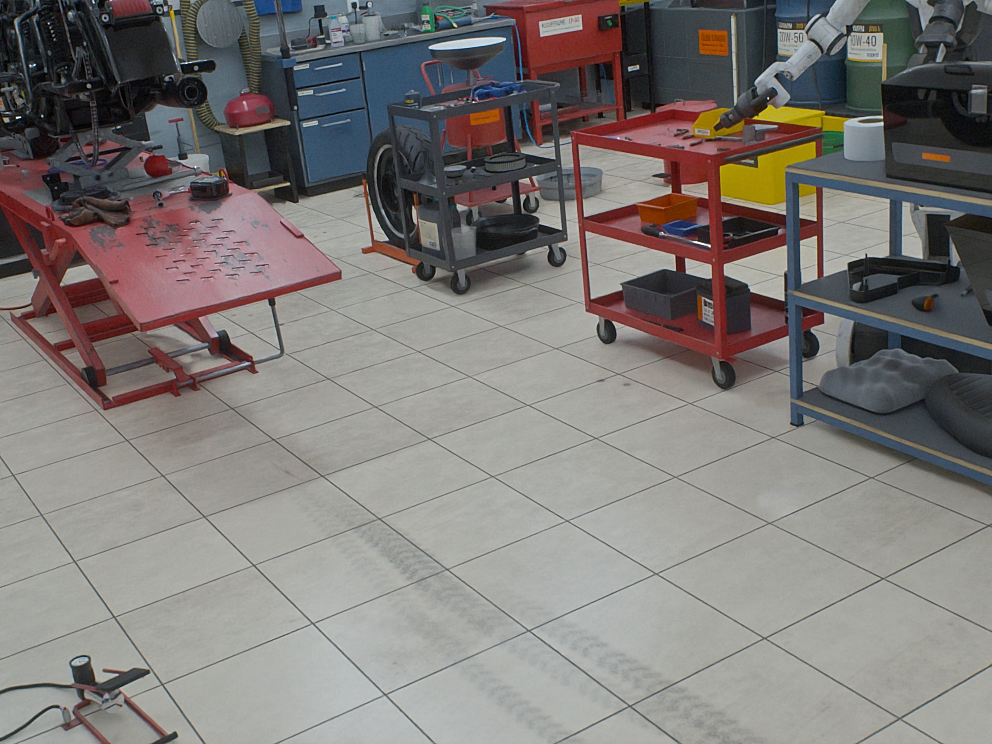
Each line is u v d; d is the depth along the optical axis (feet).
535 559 11.443
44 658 10.738
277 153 26.516
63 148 16.803
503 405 14.934
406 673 9.969
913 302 11.971
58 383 17.341
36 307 20.059
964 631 9.715
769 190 22.180
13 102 19.547
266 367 17.064
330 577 11.526
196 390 16.484
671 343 16.300
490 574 11.276
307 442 14.509
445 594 11.034
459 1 28.510
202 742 9.415
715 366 14.650
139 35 14.001
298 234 14.547
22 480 14.341
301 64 25.850
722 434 13.533
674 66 31.103
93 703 9.791
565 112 30.155
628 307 16.409
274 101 26.817
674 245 14.557
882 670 9.362
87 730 9.700
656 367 15.565
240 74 27.236
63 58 14.795
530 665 9.894
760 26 28.935
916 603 10.141
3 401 16.891
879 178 11.692
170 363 16.696
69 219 14.721
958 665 9.323
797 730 8.822
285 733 9.404
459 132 22.767
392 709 9.544
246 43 26.727
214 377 16.856
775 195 22.220
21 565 12.386
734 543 11.338
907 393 12.785
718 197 13.753
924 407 12.849
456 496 12.807
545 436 13.968
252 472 13.886
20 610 11.553
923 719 8.791
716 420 13.891
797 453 12.914
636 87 32.556
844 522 11.486
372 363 16.772
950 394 12.214
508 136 20.445
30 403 16.706
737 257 14.143
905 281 12.627
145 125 23.664
